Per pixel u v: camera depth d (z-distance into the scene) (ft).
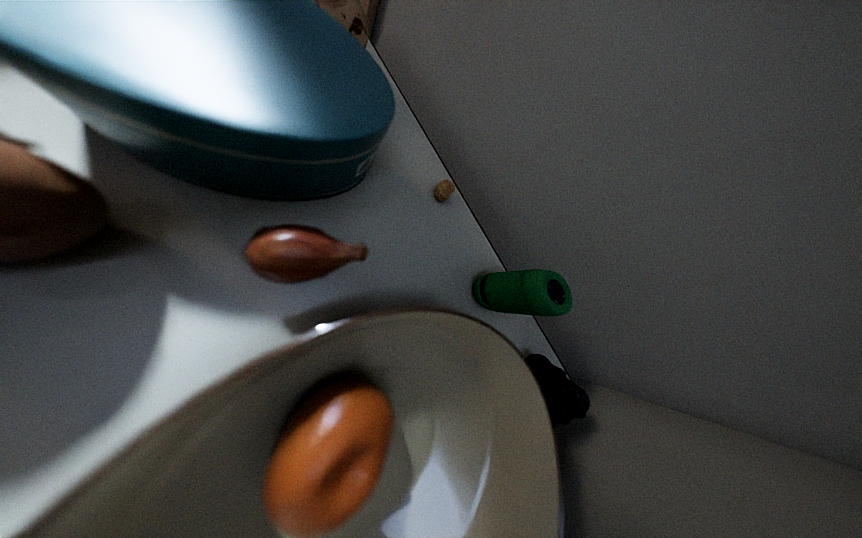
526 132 0.672
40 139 0.314
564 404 0.555
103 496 0.170
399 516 0.368
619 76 0.476
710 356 0.560
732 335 0.512
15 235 0.197
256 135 0.268
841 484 0.443
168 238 0.352
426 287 0.600
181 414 0.183
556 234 0.737
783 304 0.437
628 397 0.774
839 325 0.399
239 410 0.278
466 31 0.682
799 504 0.435
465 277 0.699
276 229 0.328
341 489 0.250
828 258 0.379
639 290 0.619
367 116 0.380
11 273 0.265
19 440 0.233
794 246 0.400
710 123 0.413
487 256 0.802
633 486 0.539
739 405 0.557
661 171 0.488
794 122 0.352
